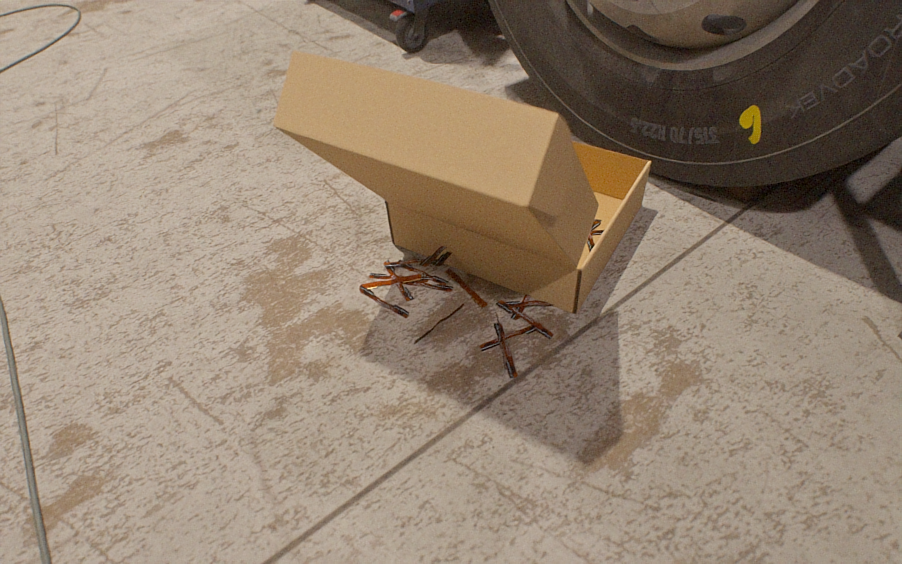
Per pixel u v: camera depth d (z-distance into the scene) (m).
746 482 0.708
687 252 0.994
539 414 0.796
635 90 1.056
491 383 0.837
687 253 0.993
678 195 1.103
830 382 0.797
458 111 0.604
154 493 0.756
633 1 0.939
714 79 0.931
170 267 1.065
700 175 1.034
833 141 0.820
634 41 1.052
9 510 0.754
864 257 0.956
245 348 0.917
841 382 0.796
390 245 1.063
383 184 0.813
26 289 1.051
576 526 0.687
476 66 1.538
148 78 1.636
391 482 0.743
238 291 1.008
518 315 0.917
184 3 2.043
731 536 0.666
